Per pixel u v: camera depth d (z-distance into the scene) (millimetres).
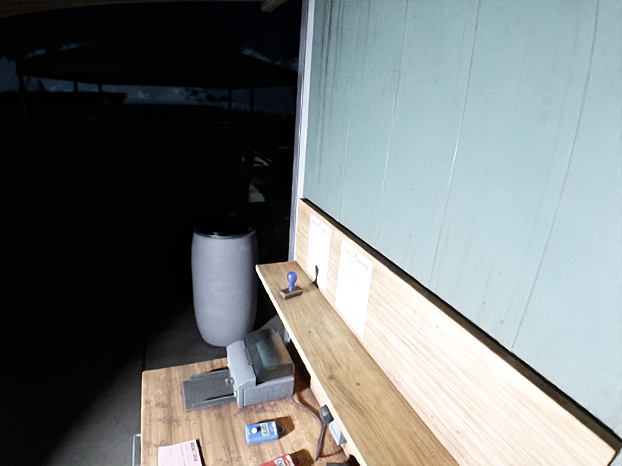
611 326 351
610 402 346
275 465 894
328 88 989
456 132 557
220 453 934
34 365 2267
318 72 1045
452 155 570
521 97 443
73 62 3919
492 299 513
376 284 763
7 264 3555
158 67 4294
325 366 760
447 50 560
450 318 559
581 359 384
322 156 1058
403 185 700
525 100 438
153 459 892
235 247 2402
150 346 2613
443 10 557
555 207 411
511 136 464
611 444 320
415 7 621
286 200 6725
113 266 3738
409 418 636
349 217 922
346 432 604
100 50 4361
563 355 407
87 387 2159
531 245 446
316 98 1072
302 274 1159
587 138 367
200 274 2462
